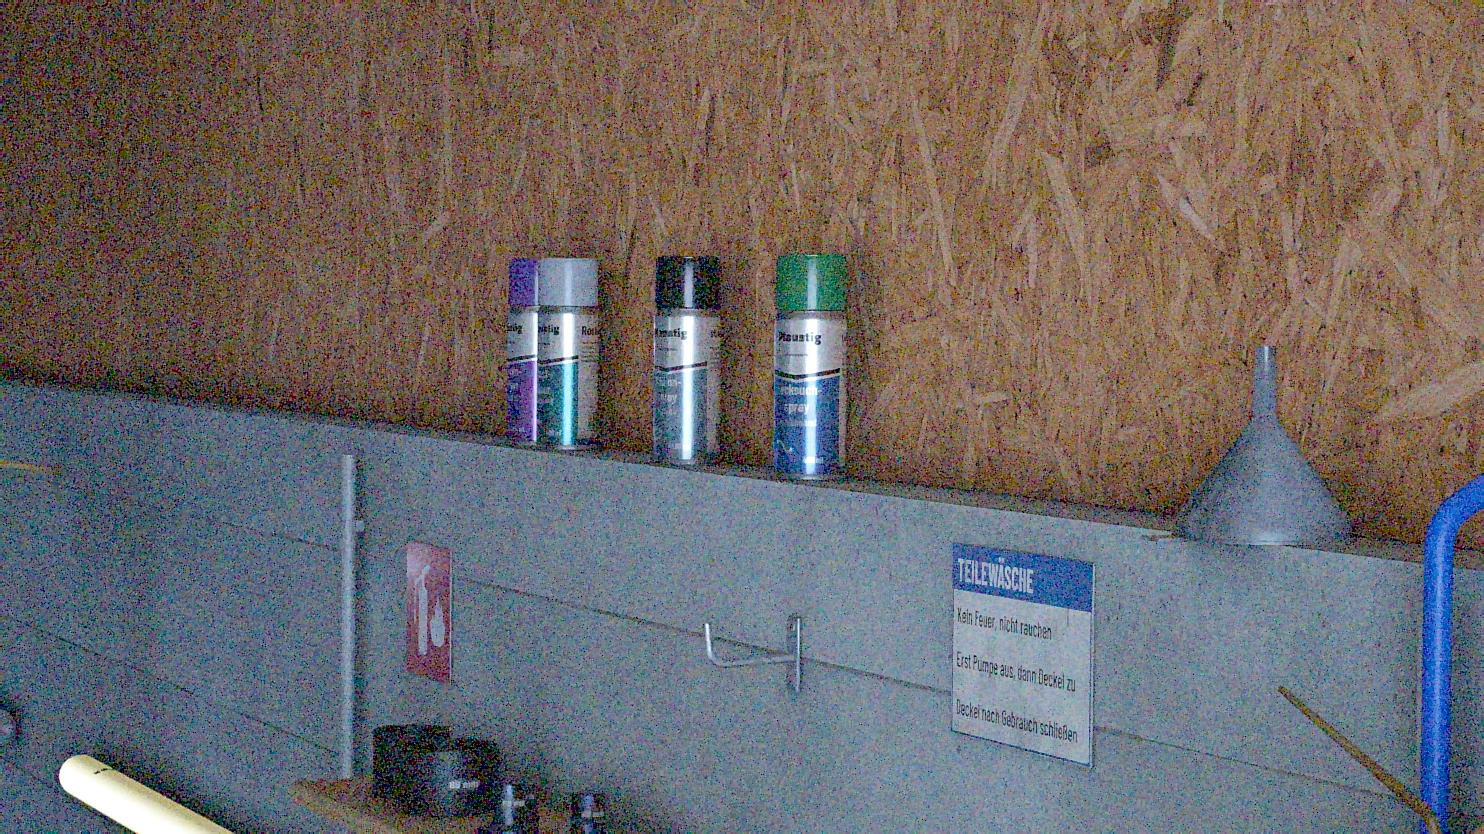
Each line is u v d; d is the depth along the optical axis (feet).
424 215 13.748
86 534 17.666
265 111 15.795
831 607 9.569
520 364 12.053
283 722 14.463
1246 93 8.213
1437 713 6.834
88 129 18.959
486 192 13.082
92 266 18.892
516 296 12.059
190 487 15.788
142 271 17.886
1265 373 7.686
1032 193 9.178
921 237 9.772
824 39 10.349
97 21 18.754
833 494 9.553
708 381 10.837
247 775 14.968
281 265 15.574
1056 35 9.054
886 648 9.257
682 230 11.349
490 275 13.046
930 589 9.019
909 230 9.841
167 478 16.164
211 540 15.481
